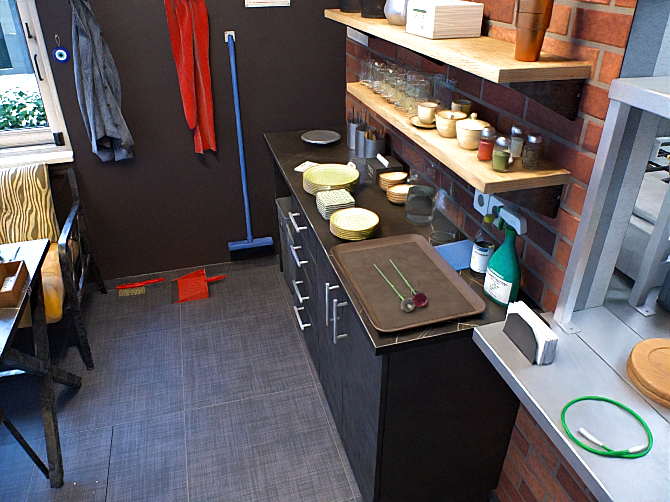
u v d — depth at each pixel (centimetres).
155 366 246.0
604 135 105.6
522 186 117.4
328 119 289.7
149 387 233.9
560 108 112.5
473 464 165.0
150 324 274.2
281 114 280.7
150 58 248.1
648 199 151.2
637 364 110.6
